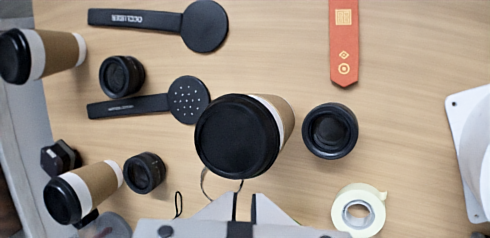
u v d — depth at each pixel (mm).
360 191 280
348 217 308
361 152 279
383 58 226
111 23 285
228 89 294
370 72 237
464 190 250
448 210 272
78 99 369
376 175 285
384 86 239
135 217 447
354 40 220
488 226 261
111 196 444
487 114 182
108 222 440
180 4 258
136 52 304
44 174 464
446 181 259
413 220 293
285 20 238
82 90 359
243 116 197
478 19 176
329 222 332
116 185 397
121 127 368
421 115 239
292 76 265
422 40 205
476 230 269
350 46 224
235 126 203
